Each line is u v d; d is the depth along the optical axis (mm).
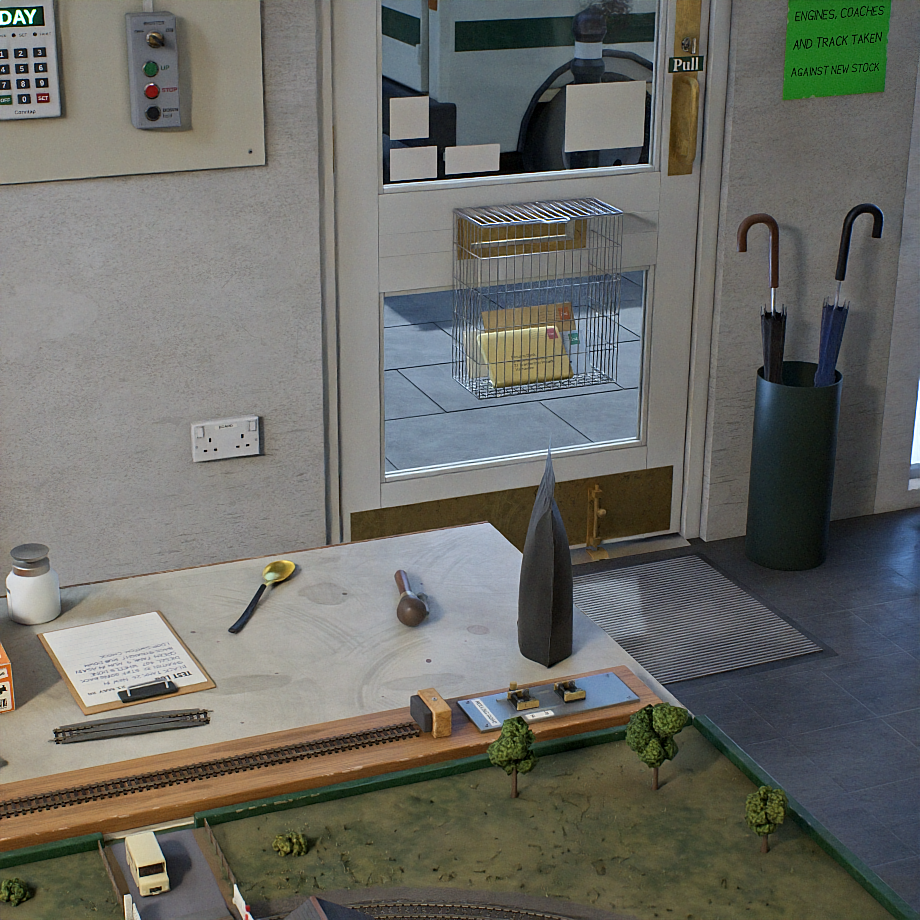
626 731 1819
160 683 2021
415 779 1842
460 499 4246
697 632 4016
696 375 4360
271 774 1823
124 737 1925
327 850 1727
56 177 3558
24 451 3744
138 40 3474
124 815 1752
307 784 1820
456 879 1685
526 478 4298
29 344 3670
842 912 1641
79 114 3533
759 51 4088
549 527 2016
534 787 1837
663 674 3829
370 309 3991
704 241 4239
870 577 4315
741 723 3651
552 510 2005
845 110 4230
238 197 3734
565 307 4191
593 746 1914
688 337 4337
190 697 2009
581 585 4241
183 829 1760
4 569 3816
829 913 1639
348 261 3931
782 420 4215
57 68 3462
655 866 1707
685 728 1952
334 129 3816
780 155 4203
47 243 3614
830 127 4230
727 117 4140
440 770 1851
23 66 3430
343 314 3970
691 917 1632
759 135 4163
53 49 3445
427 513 4224
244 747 1873
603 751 1905
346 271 3938
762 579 4299
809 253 4328
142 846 1679
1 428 3708
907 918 1617
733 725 3643
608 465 4375
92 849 1725
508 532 4329
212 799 1783
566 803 1808
